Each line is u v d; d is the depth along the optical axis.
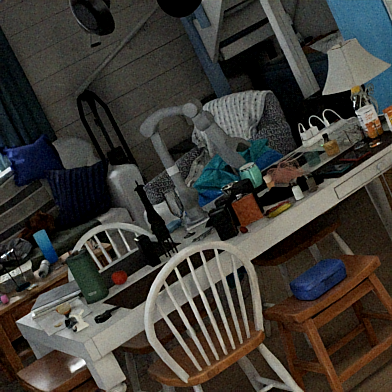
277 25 7.169
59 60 8.457
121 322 4.070
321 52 7.624
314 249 5.401
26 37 8.340
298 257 6.321
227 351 4.148
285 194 4.587
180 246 4.642
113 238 7.561
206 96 9.024
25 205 7.866
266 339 5.368
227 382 5.088
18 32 8.310
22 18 8.325
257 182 4.969
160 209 6.901
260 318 4.201
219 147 4.710
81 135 8.536
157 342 3.988
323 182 4.556
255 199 4.520
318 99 6.890
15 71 8.169
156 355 4.684
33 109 8.238
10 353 6.189
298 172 4.771
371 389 4.348
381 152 4.601
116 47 8.588
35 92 8.371
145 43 8.783
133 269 4.632
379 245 5.881
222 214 4.374
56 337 4.270
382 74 5.817
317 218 5.218
